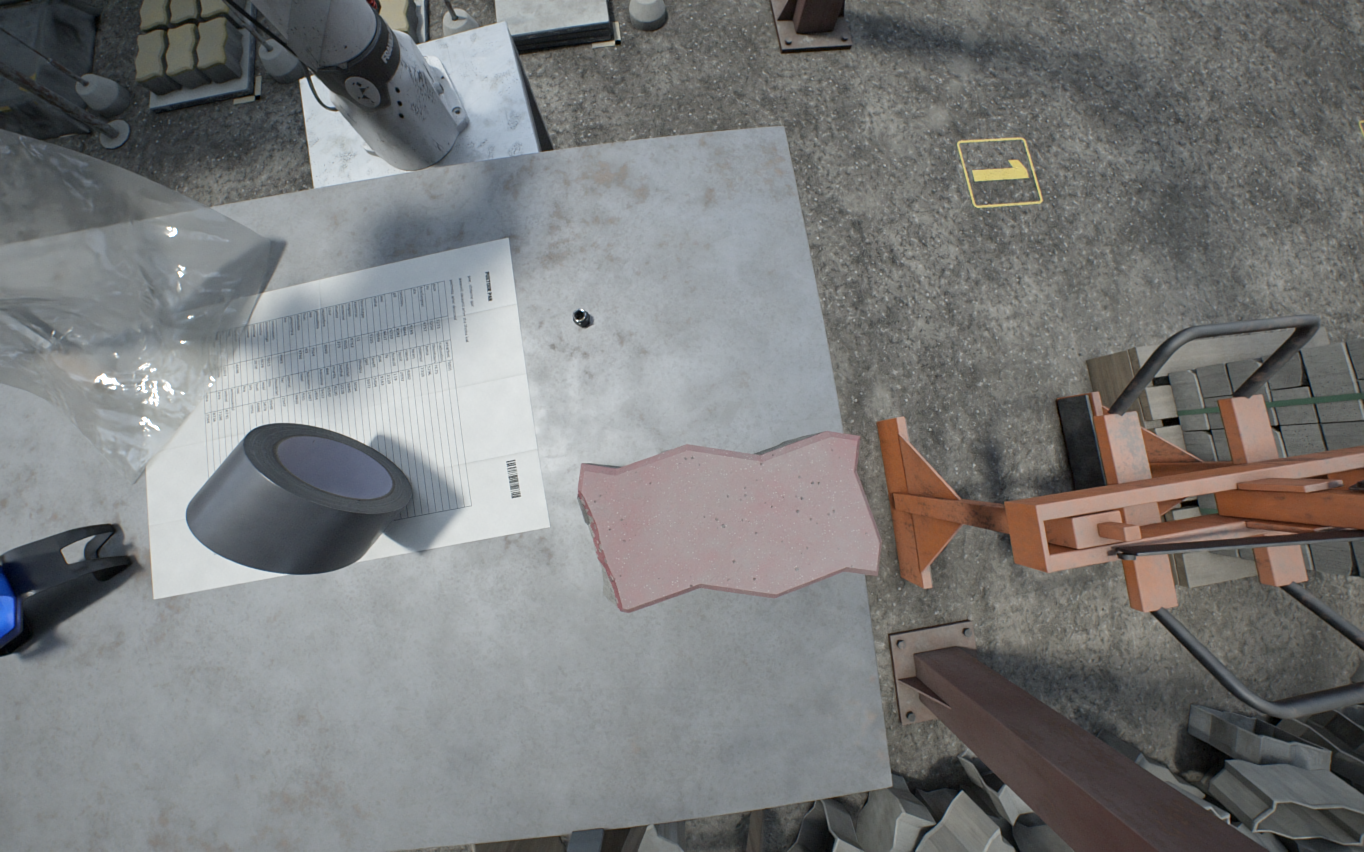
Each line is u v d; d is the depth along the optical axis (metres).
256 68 1.232
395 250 0.324
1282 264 1.179
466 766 0.284
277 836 0.278
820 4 1.144
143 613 0.293
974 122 1.219
